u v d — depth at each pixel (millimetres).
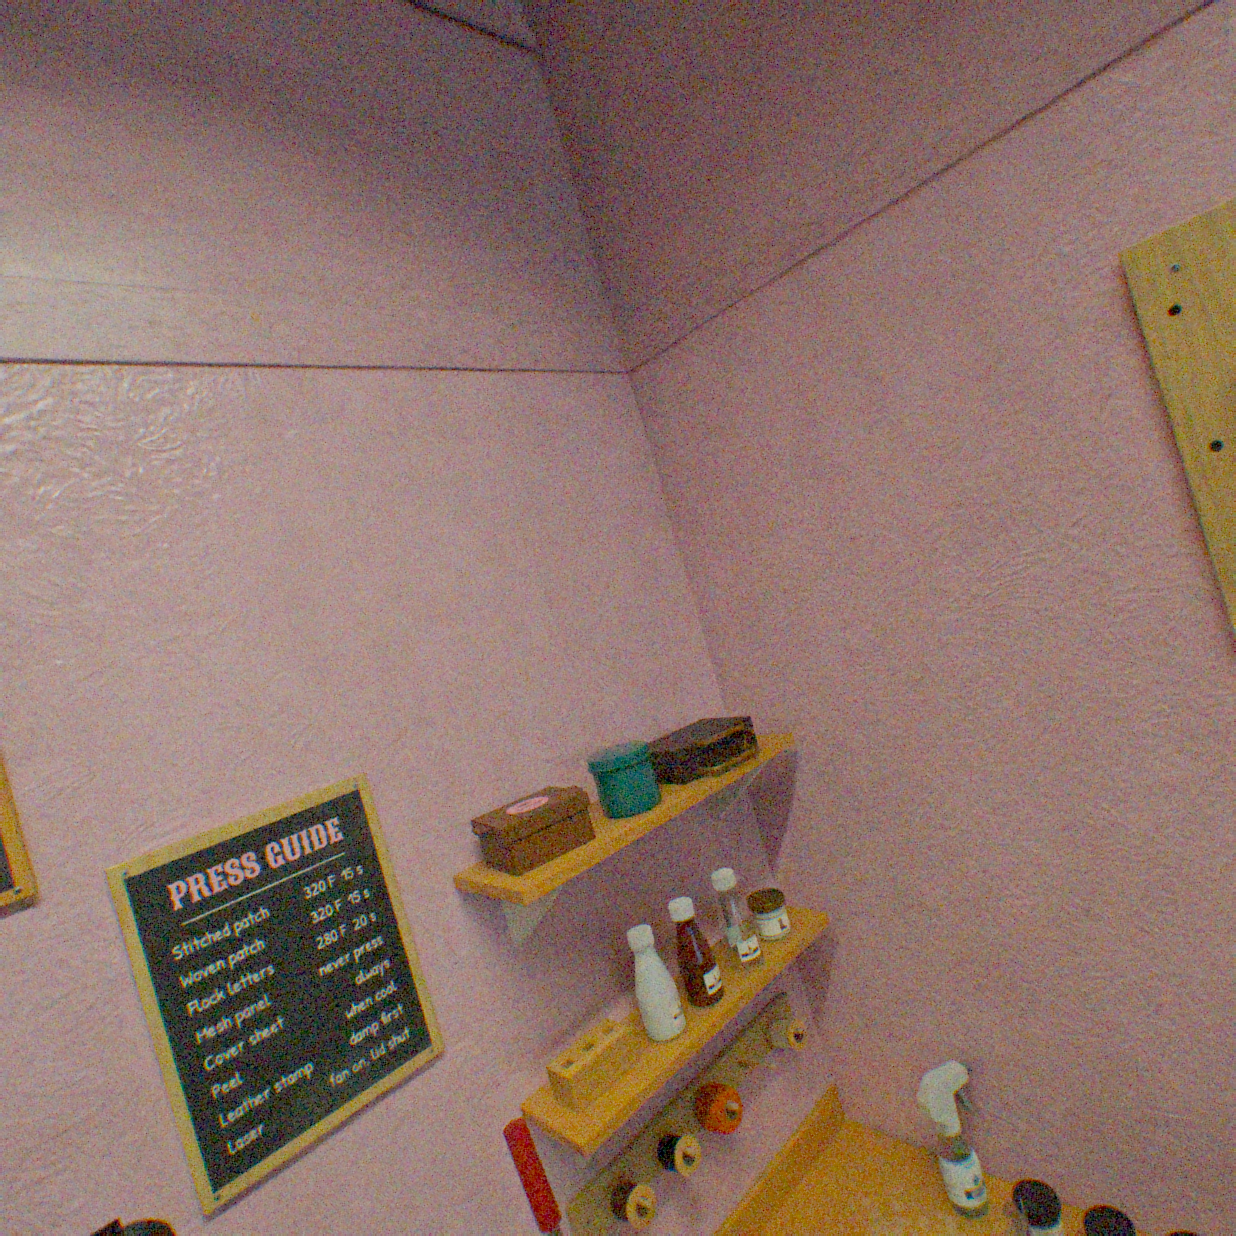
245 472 814
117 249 768
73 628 680
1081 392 789
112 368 746
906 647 996
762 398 1086
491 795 935
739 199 1043
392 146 1035
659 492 1265
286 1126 702
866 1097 1198
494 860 851
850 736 1088
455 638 948
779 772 1201
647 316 1209
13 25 741
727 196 1057
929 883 1039
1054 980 933
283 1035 717
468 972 866
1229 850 770
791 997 1226
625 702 1117
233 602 779
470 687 947
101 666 689
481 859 907
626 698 1120
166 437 767
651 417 1255
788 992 1223
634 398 1272
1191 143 683
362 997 773
